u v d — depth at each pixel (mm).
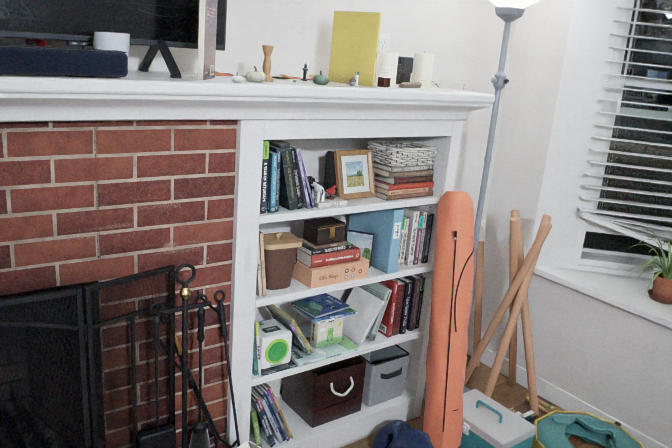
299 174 1848
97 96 1300
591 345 2516
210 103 1497
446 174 2201
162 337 1657
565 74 2503
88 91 1270
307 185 1874
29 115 1300
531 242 2718
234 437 1941
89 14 1455
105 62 1304
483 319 2996
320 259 1982
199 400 1716
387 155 2083
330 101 1677
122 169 1501
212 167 1651
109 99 1322
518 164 2732
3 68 1187
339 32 1893
